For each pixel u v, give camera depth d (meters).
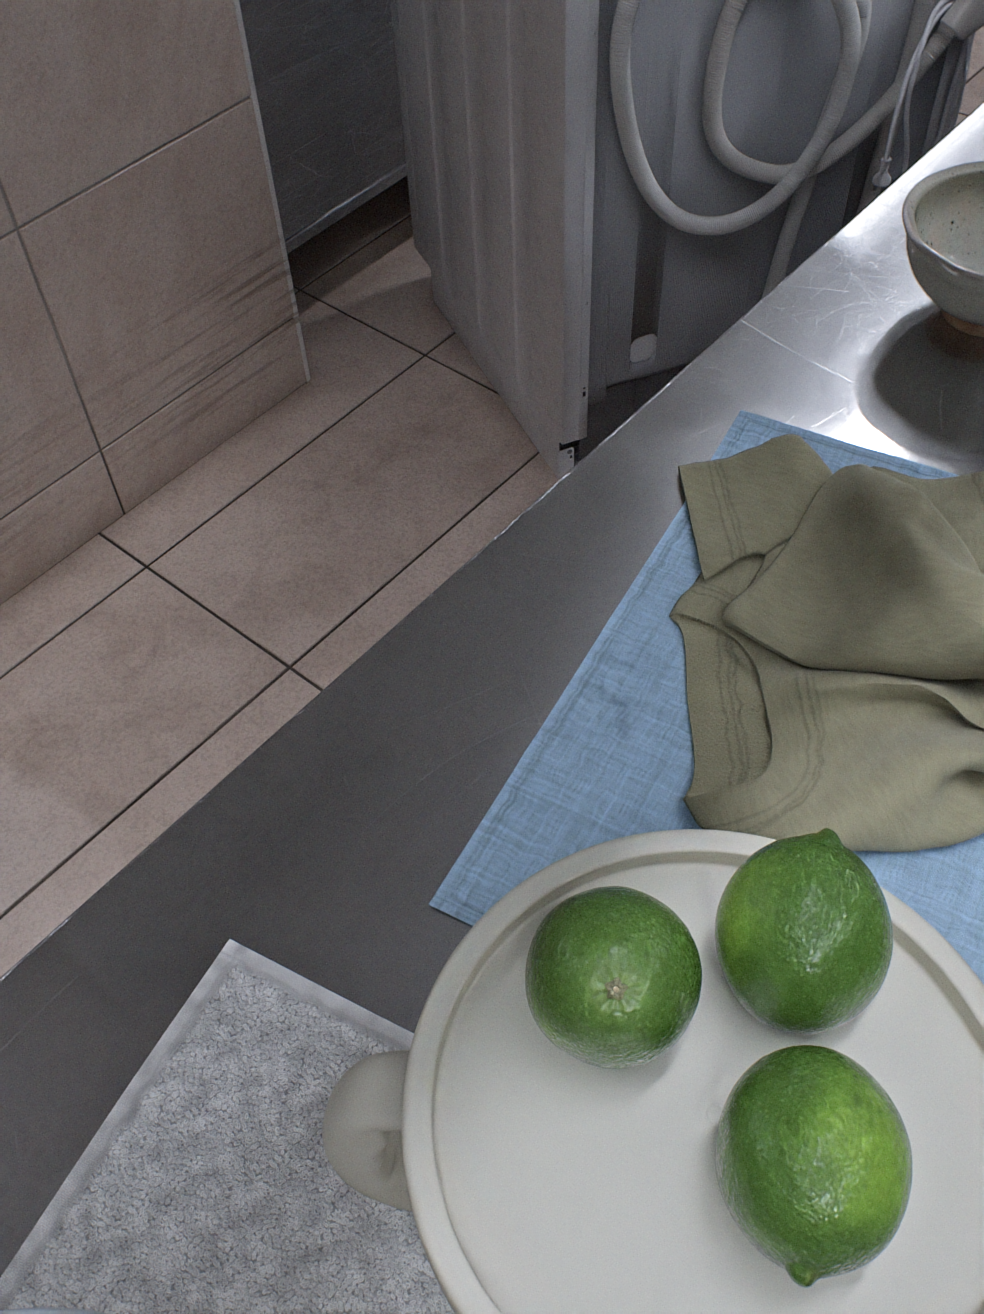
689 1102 0.363
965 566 0.586
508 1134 0.359
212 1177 0.490
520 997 0.384
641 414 0.760
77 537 1.917
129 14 1.548
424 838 0.585
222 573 1.889
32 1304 0.465
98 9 1.513
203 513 1.969
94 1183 0.490
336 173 2.134
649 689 0.632
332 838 0.587
